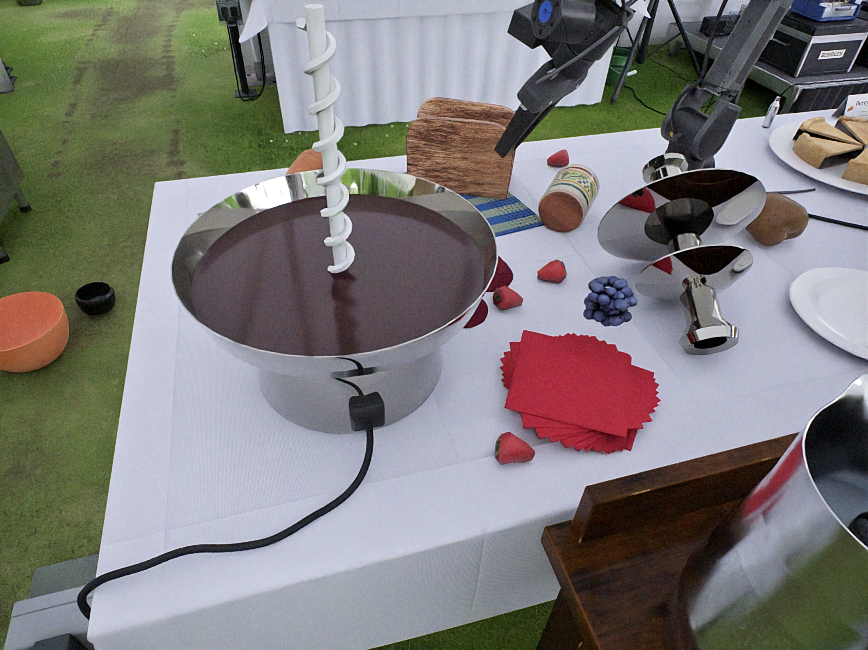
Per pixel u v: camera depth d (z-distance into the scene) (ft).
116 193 8.020
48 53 12.258
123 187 8.147
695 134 2.884
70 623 2.302
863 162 3.312
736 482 1.476
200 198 3.171
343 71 9.092
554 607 1.715
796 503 0.850
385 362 1.587
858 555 0.757
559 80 2.484
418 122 3.004
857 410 0.984
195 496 1.821
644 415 2.020
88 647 2.370
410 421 2.060
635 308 2.552
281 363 1.546
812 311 2.484
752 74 10.746
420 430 2.031
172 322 2.420
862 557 0.753
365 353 1.507
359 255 1.997
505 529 1.783
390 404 1.964
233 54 11.075
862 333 2.426
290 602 1.710
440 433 2.023
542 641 1.884
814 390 2.211
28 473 4.697
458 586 1.987
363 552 1.697
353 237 2.079
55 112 10.007
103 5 15.128
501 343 2.368
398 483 1.871
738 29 2.728
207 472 1.886
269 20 8.300
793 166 3.477
